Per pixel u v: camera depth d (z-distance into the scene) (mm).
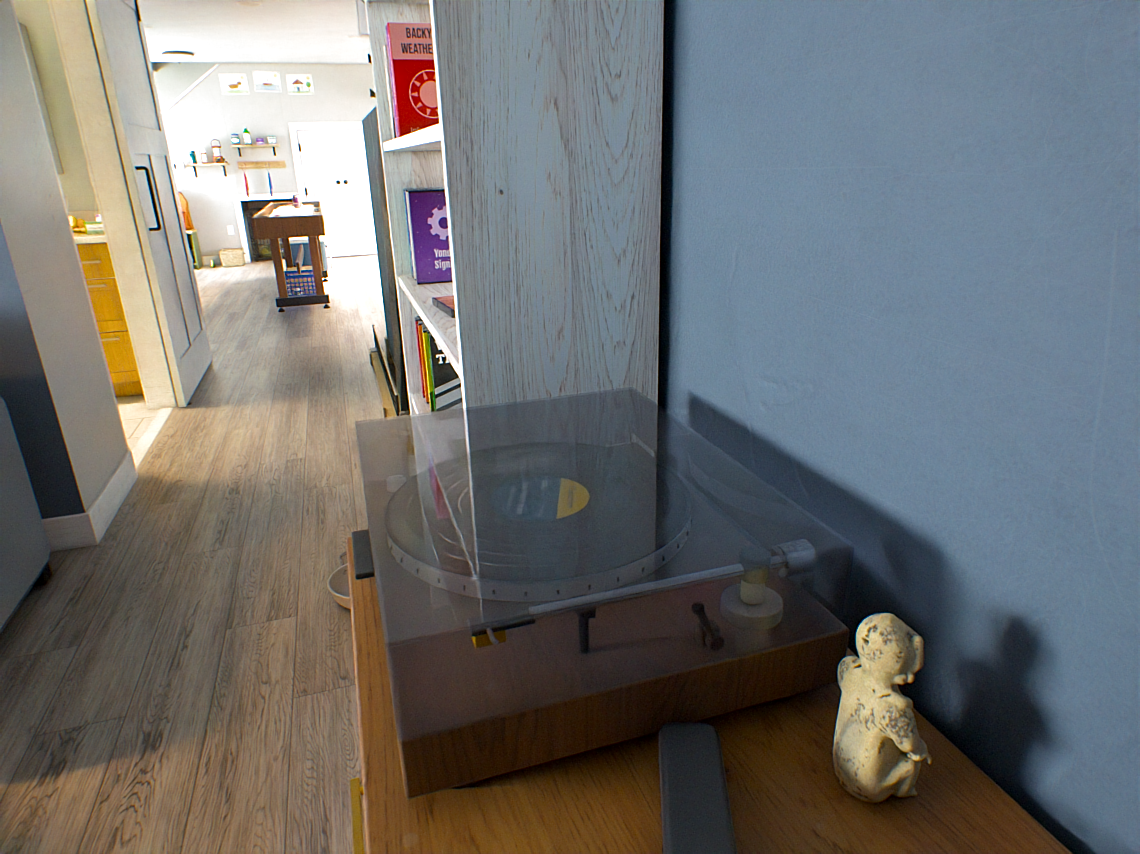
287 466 3020
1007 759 513
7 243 2095
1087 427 425
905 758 477
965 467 514
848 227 598
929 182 512
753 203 726
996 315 474
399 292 1685
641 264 908
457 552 625
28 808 1430
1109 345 406
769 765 523
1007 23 439
